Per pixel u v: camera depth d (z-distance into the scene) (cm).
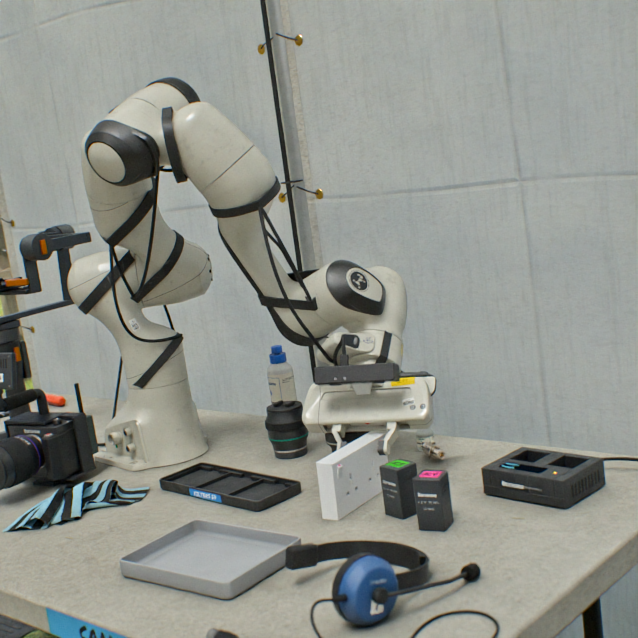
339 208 193.7
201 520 144.3
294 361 211.2
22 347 213.1
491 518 136.8
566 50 156.7
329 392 157.3
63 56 240.2
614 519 130.8
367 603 109.2
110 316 178.3
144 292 177.1
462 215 175.4
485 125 168.8
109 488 165.1
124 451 186.6
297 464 171.9
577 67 156.1
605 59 152.8
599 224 159.2
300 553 122.7
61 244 205.8
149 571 130.1
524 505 139.8
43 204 259.8
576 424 169.7
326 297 155.2
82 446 178.3
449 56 170.2
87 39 232.9
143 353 179.2
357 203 190.3
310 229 199.7
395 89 179.0
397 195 184.1
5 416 238.1
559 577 116.7
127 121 151.0
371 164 186.3
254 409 222.9
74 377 267.6
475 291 177.2
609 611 173.6
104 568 138.1
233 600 122.5
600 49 153.0
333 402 155.7
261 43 197.7
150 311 239.6
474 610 110.8
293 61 193.2
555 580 116.1
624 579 170.3
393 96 179.7
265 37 191.9
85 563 140.8
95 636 122.5
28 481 183.7
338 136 189.8
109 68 230.0
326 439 169.6
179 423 182.3
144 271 166.7
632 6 148.2
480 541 129.8
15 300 667.6
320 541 137.0
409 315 188.4
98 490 167.7
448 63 170.6
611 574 121.5
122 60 226.5
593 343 164.4
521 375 174.8
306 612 116.7
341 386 156.4
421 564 120.7
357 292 155.1
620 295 159.4
